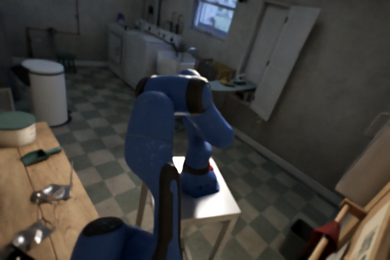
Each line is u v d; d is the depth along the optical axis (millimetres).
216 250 1113
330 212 2530
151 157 457
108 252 403
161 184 439
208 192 1023
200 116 738
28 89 2406
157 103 477
